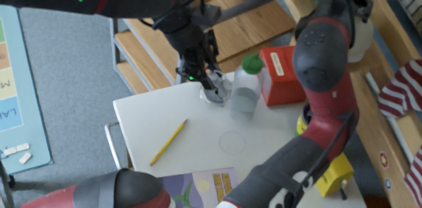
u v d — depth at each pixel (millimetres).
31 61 2483
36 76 2452
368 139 1399
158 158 1488
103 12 968
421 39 1360
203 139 1509
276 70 1461
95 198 854
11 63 2476
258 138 1511
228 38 1940
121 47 2220
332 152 1001
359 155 2307
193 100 1554
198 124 1526
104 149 2314
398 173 1295
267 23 1969
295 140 1011
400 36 1120
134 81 2360
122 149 2314
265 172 970
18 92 2416
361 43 1145
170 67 1891
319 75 933
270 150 1497
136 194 841
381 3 1154
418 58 1097
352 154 2309
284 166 972
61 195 899
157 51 1917
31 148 2313
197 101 1553
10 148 2305
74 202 868
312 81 949
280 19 1977
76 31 2545
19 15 2589
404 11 1396
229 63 2165
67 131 2346
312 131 1022
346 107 984
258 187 956
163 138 1510
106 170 2280
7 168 2280
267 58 1476
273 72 1459
